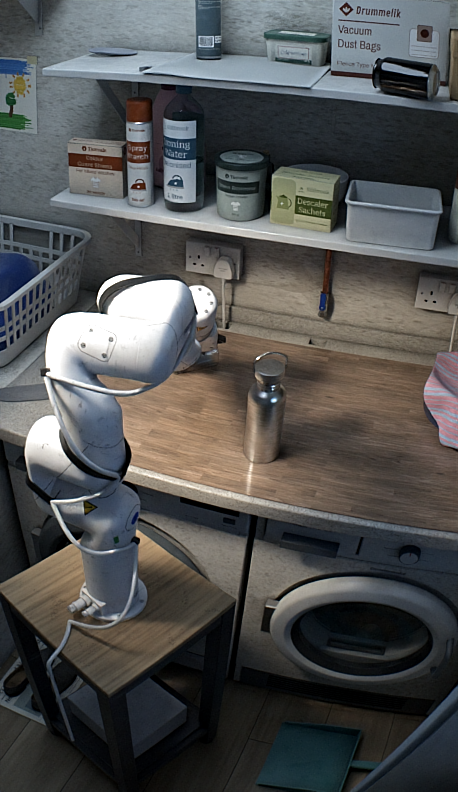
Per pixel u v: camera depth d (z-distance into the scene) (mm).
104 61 1512
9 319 1667
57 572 1149
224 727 1381
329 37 1423
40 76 1809
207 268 1759
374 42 1298
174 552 1360
